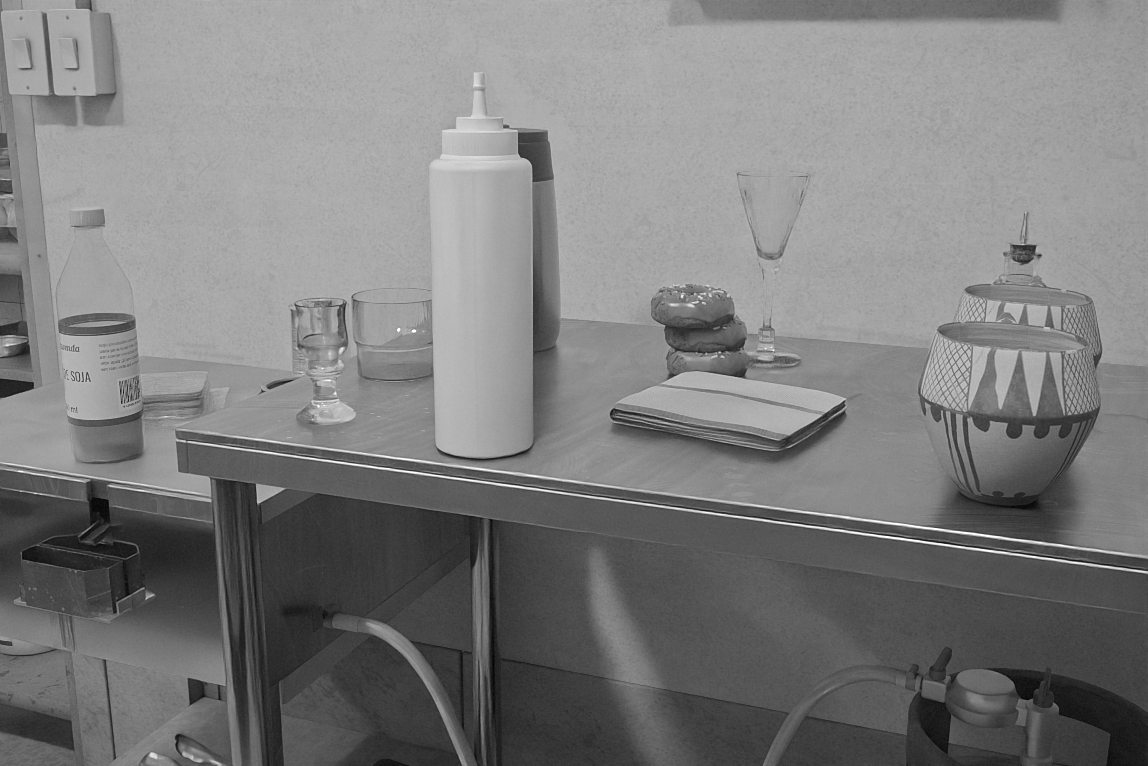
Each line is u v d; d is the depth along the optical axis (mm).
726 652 1609
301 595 1257
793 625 1565
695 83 1450
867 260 1424
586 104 1505
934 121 1362
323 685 1862
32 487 1257
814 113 1408
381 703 1829
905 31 1351
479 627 1566
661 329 1415
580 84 1502
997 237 1366
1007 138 1339
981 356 806
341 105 1629
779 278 1467
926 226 1391
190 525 1191
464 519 1604
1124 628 1414
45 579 1227
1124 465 936
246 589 1061
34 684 2208
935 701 1174
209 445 1013
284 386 1155
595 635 1676
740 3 1409
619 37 1470
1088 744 1461
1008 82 1325
